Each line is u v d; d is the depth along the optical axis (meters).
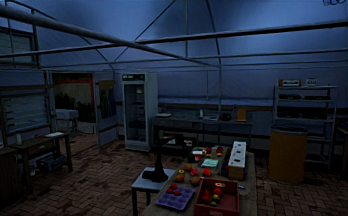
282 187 3.302
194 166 2.289
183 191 1.733
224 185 1.871
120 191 3.285
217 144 4.768
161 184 2.177
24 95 3.489
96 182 3.584
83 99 10.554
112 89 5.619
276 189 3.247
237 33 1.065
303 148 3.295
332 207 2.783
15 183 3.009
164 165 4.249
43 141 3.377
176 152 4.974
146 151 4.986
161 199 1.637
